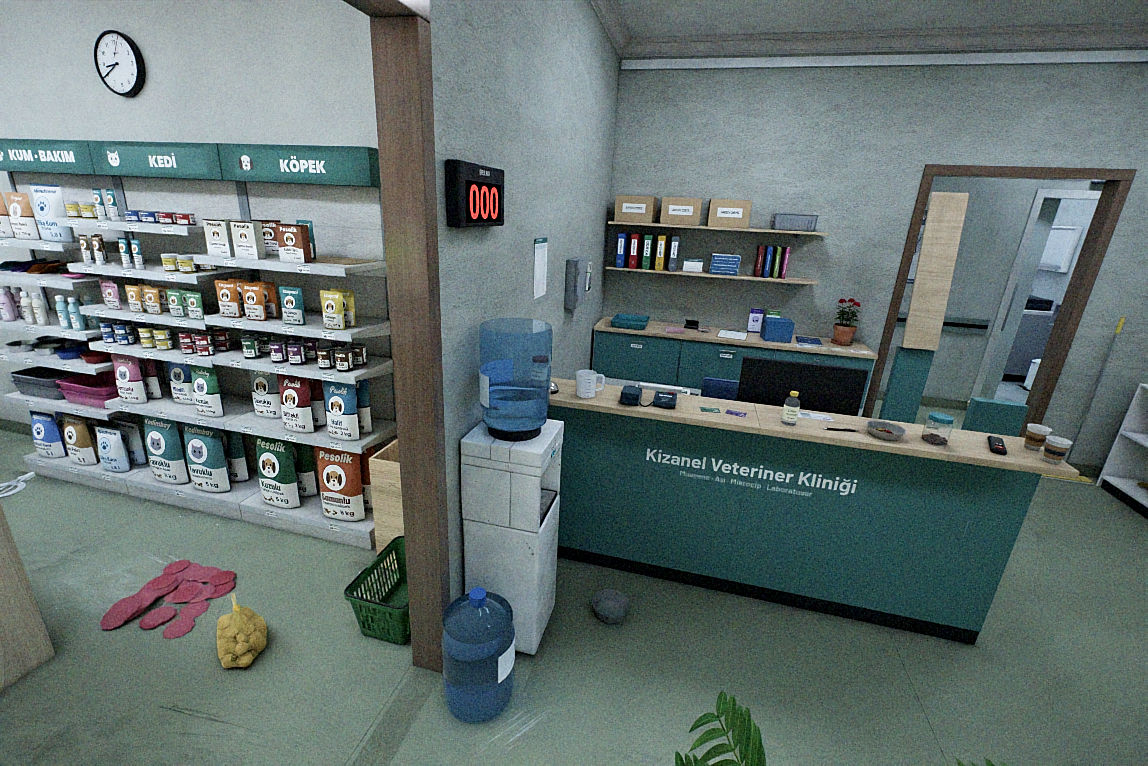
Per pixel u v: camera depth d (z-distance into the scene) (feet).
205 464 9.465
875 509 7.276
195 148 8.260
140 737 5.695
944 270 11.137
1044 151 11.241
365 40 7.511
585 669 6.812
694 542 8.182
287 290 7.878
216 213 8.956
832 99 11.938
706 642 7.340
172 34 8.267
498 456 6.086
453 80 5.056
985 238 15.697
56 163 9.080
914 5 9.773
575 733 5.973
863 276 12.879
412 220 4.846
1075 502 11.684
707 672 6.858
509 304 7.356
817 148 12.306
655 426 7.754
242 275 8.902
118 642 6.870
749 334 13.436
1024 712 6.511
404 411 5.537
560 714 6.189
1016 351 20.428
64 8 8.628
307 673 6.558
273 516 9.274
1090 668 7.222
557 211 9.125
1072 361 12.286
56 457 10.628
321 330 7.773
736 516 7.859
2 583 6.011
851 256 12.813
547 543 6.789
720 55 12.239
